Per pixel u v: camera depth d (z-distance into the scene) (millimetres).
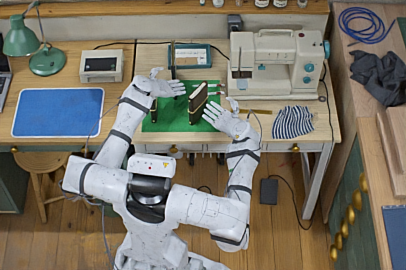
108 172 1672
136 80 2123
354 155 2381
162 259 1822
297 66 2342
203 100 2371
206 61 2617
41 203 2859
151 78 2274
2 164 2680
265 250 2894
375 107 2273
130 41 2698
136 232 1751
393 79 2292
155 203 1641
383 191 2054
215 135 2392
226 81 2557
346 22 2536
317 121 2432
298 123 2412
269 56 2322
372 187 2064
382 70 2302
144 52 2657
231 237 1636
